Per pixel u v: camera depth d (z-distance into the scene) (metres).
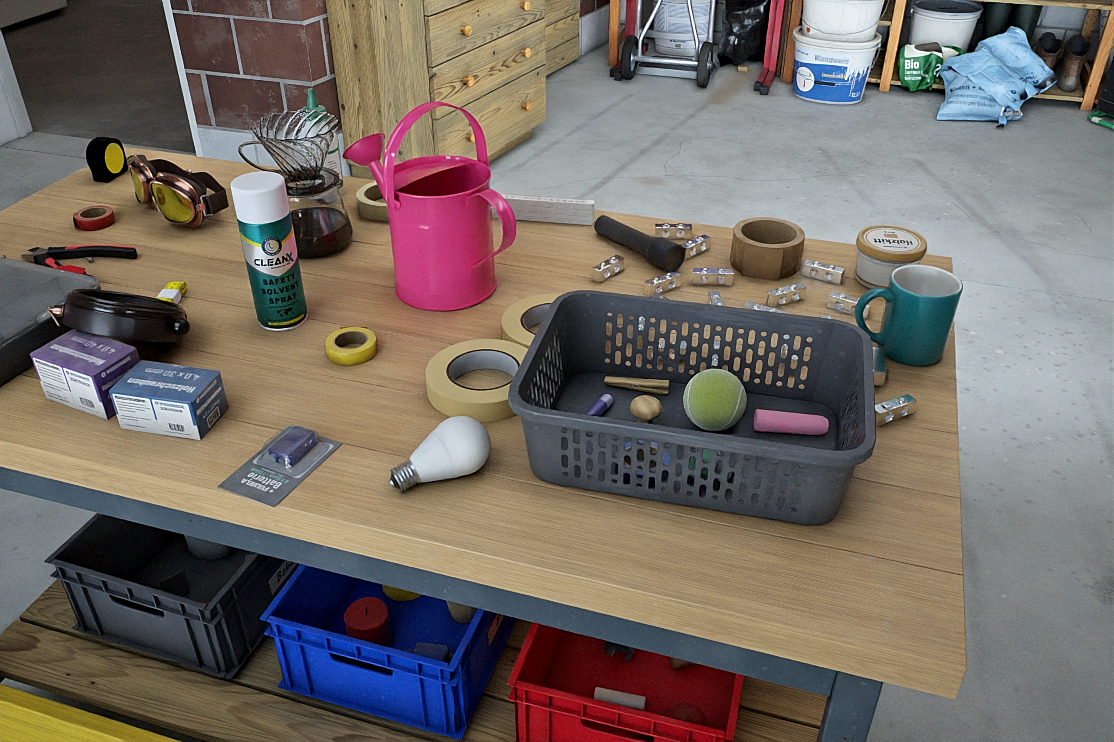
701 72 4.342
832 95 4.234
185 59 3.351
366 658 1.348
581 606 0.870
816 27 4.120
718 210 3.337
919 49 4.243
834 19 4.061
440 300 1.225
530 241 1.398
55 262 1.312
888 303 1.115
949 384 1.097
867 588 0.839
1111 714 1.645
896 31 4.259
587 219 1.440
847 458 0.831
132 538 1.628
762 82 4.403
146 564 1.676
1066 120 4.087
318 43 3.224
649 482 0.934
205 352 1.155
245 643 1.499
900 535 0.893
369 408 1.059
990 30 4.328
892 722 1.632
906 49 4.277
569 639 1.540
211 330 1.194
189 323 1.208
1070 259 3.033
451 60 3.194
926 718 1.638
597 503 0.930
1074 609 1.839
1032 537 2.001
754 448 0.845
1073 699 1.670
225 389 1.089
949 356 1.145
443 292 1.219
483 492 0.943
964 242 3.132
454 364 1.093
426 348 1.160
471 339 1.177
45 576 1.911
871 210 3.337
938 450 0.997
